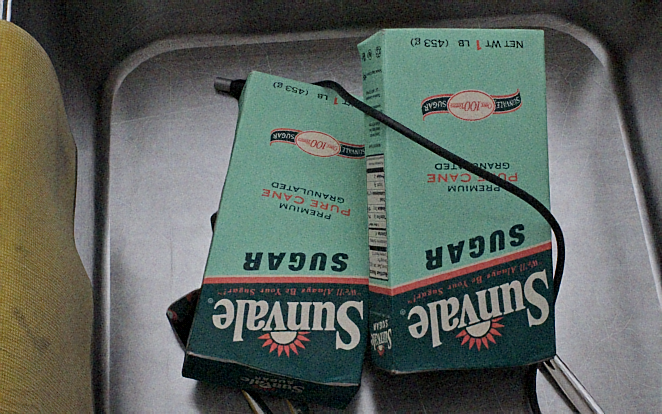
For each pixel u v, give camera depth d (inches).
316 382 23.69
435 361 23.37
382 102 23.31
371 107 23.37
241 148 25.57
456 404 25.16
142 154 27.97
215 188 27.55
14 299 19.24
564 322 26.03
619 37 28.63
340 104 26.48
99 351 25.58
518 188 23.21
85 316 22.93
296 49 29.36
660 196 26.60
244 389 24.72
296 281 24.45
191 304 25.79
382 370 23.89
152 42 29.27
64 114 23.91
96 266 26.39
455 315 23.51
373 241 24.09
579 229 27.08
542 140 24.11
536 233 24.00
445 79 23.44
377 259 23.88
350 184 25.62
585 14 29.25
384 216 23.40
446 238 23.41
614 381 25.40
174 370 25.50
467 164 22.74
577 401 24.98
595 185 27.61
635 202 27.40
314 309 24.29
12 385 18.63
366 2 28.83
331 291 24.52
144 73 29.03
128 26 28.47
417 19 29.53
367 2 28.84
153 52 29.28
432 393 25.27
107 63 28.63
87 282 23.33
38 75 21.68
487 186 23.63
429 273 23.33
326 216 25.17
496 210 23.69
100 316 25.97
